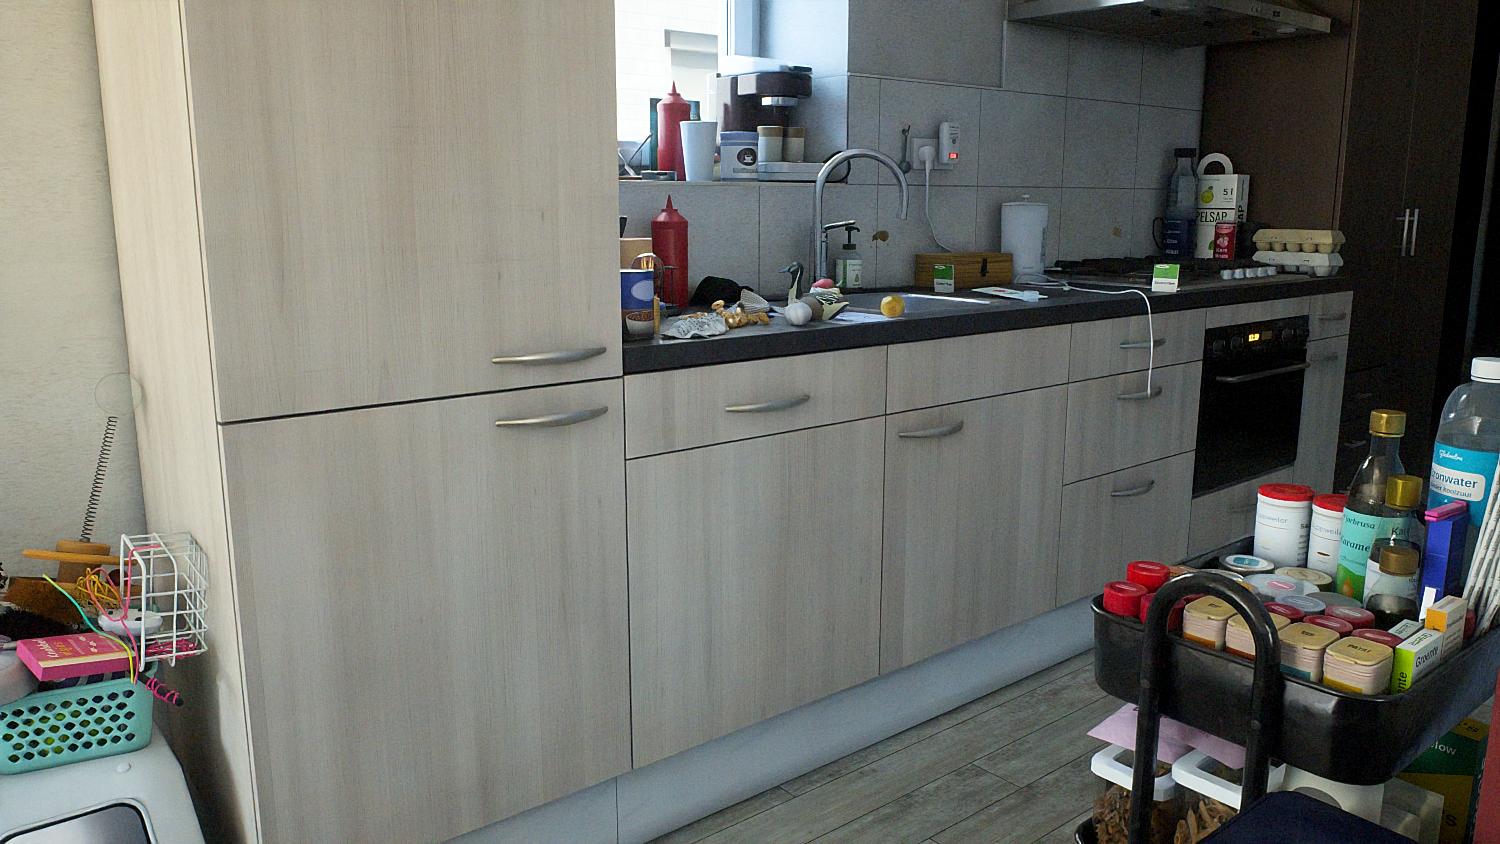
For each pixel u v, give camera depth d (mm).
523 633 1691
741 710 2009
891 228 2895
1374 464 3953
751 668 2009
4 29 1638
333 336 1440
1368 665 920
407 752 1597
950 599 2351
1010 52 3091
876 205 2847
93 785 1444
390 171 1455
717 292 2398
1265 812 846
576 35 1597
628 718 1846
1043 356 2431
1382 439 3966
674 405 1809
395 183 1461
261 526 1417
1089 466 2613
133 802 1454
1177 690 1043
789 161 2667
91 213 1748
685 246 2346
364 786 1562
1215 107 3736
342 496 1479
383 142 1443
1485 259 5790
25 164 1681
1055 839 1997
